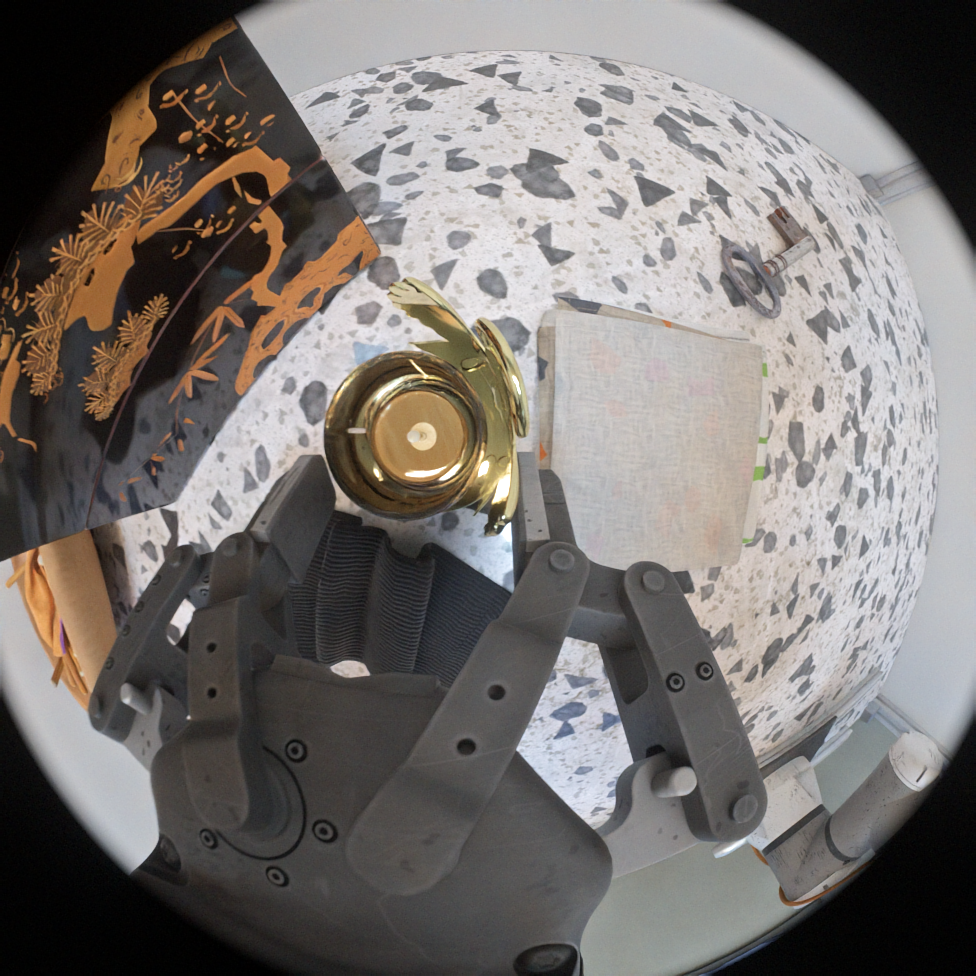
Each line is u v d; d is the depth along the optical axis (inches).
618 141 5.19
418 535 6.50
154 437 4.07
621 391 5.84
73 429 2.05
